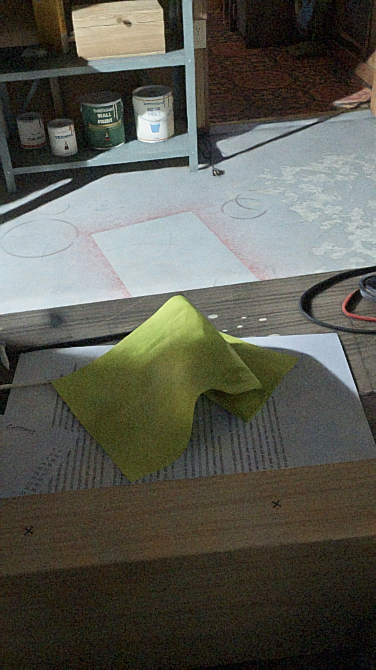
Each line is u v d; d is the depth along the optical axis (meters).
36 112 2.887
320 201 2.594
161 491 0.280
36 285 2.205
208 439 0.422
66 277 2.236
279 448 0.414
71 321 0.530
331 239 2.361
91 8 2.591
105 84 3.091
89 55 2.584
